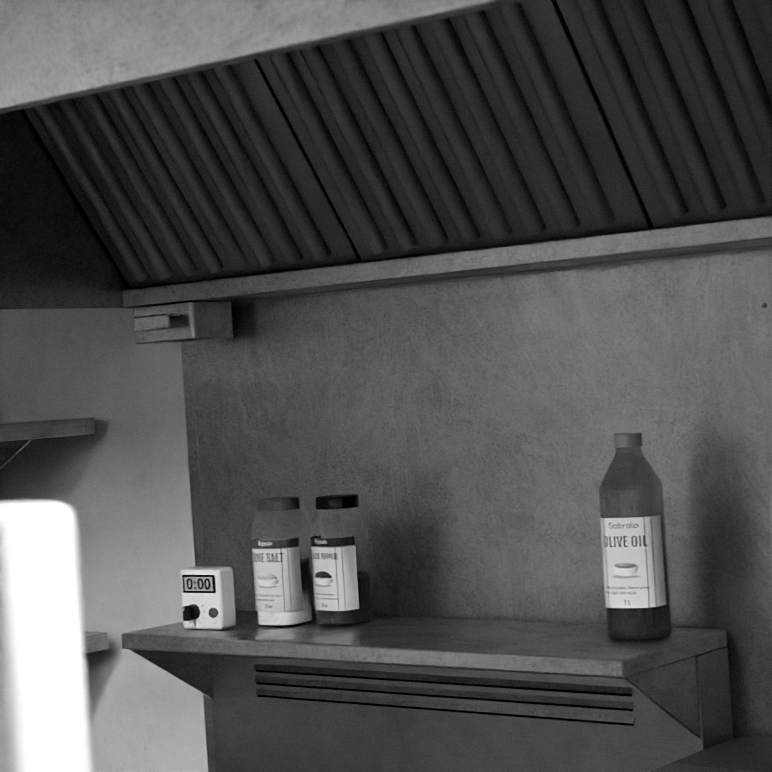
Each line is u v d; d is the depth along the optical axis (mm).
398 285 2905
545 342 2736
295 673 2936
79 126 2893
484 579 2823
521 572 2780
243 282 2931
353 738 2867
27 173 2960
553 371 2729
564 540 2729
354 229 2760
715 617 2578
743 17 2208
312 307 3016
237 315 3121
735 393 2544
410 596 2914
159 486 3256
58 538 753
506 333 2779
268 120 2702
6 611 741
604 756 2582
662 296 2610
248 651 2739
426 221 2657
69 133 2934
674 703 2437
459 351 2835
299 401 3042
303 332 3030
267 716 2978
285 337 3055
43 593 746
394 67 2513
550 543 2745
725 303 2548
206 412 3175
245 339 3112
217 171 2806
